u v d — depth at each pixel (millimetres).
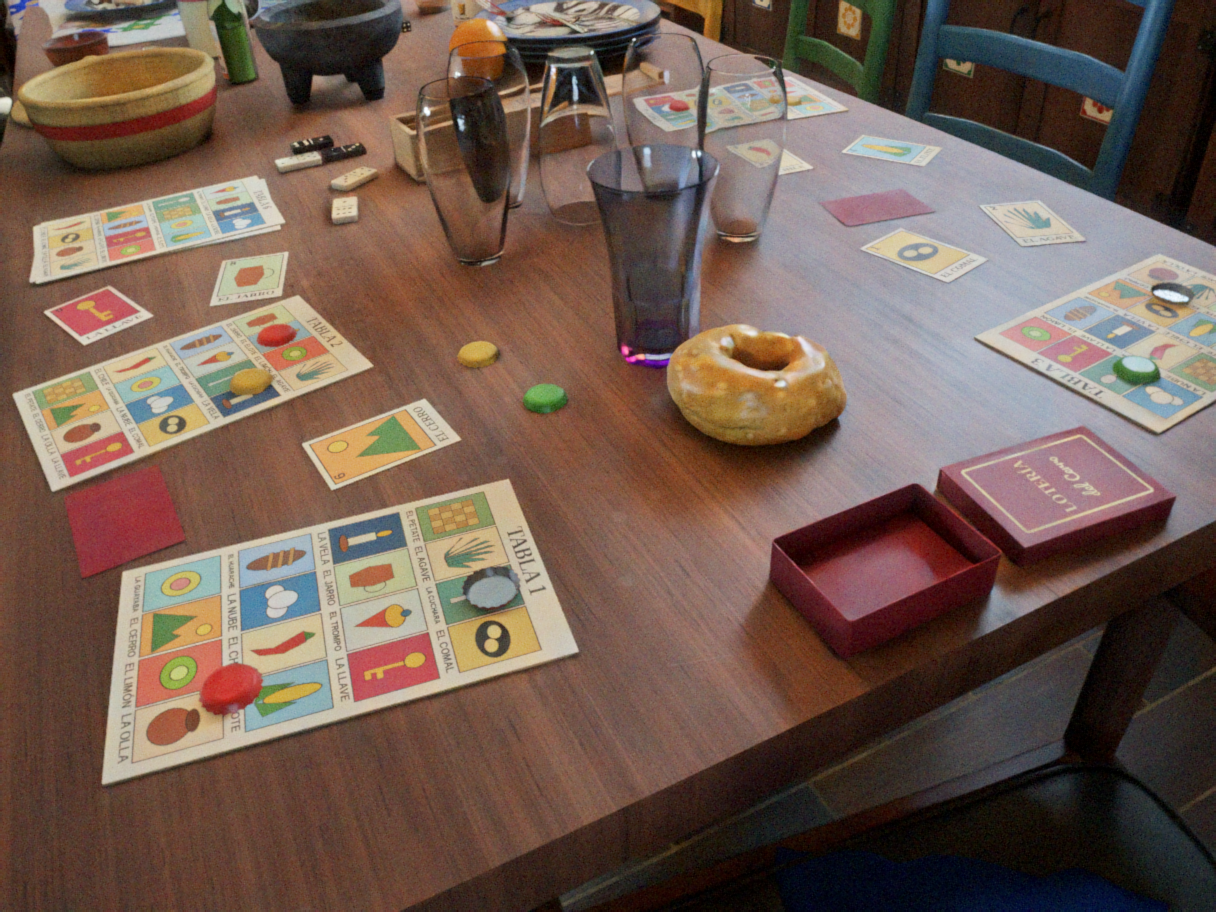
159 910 390
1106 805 731
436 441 642
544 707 464
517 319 770
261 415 679
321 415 675
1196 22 1975
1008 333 713
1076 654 1431
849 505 571
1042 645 528
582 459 620
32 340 787
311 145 1112
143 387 714
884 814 795
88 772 446
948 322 733
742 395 596
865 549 526
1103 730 799
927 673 479
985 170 970
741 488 588
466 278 833
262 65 1442
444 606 519
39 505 610
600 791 426
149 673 491
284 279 851
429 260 865
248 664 493
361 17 1180
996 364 684
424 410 672
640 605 515
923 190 936
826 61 1871
